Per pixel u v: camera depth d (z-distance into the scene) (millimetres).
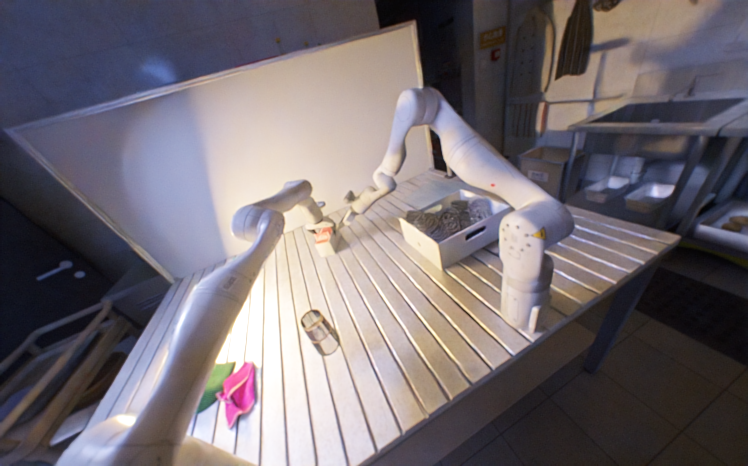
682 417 916
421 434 912
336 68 1153
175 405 308
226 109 1052
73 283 1596
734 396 925
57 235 1675
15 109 1365
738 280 1266
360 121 1307
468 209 1012
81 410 1068
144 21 1411
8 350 1459
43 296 1515
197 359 344
